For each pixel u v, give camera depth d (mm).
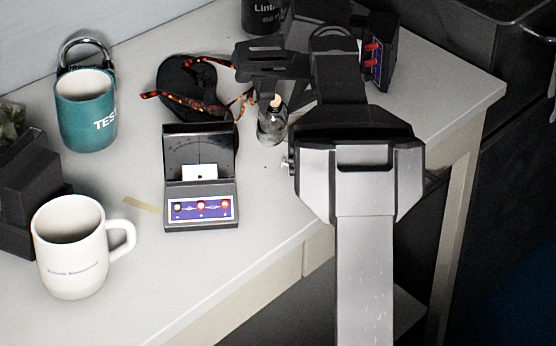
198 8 1548
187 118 1280
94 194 1154
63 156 1212
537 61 1593
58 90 1208
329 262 1775
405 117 1320
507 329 1918
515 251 1891
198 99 1321
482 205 1639
